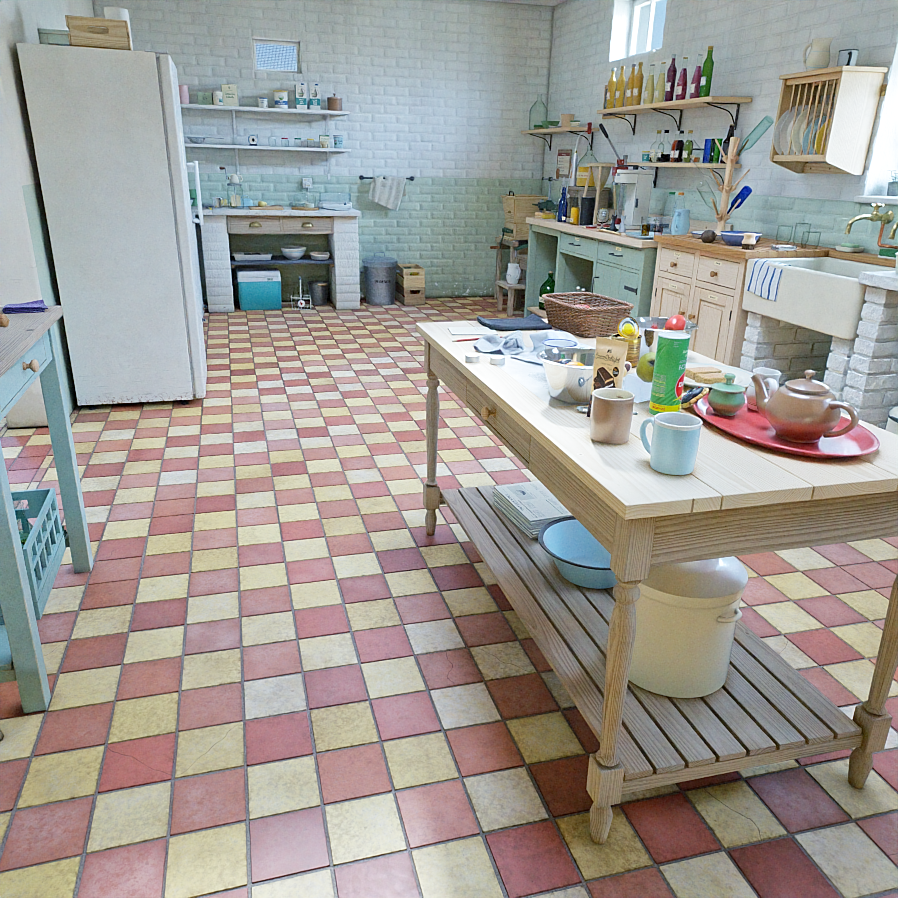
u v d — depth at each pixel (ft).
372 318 21.764
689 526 4.373
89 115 11.870
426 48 22.540
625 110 17.747
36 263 11.795
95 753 5.824
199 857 4.986
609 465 4.597
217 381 15.353
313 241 23.577
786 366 12.966
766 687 5.833
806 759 5.927
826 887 4.895
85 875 4.859
